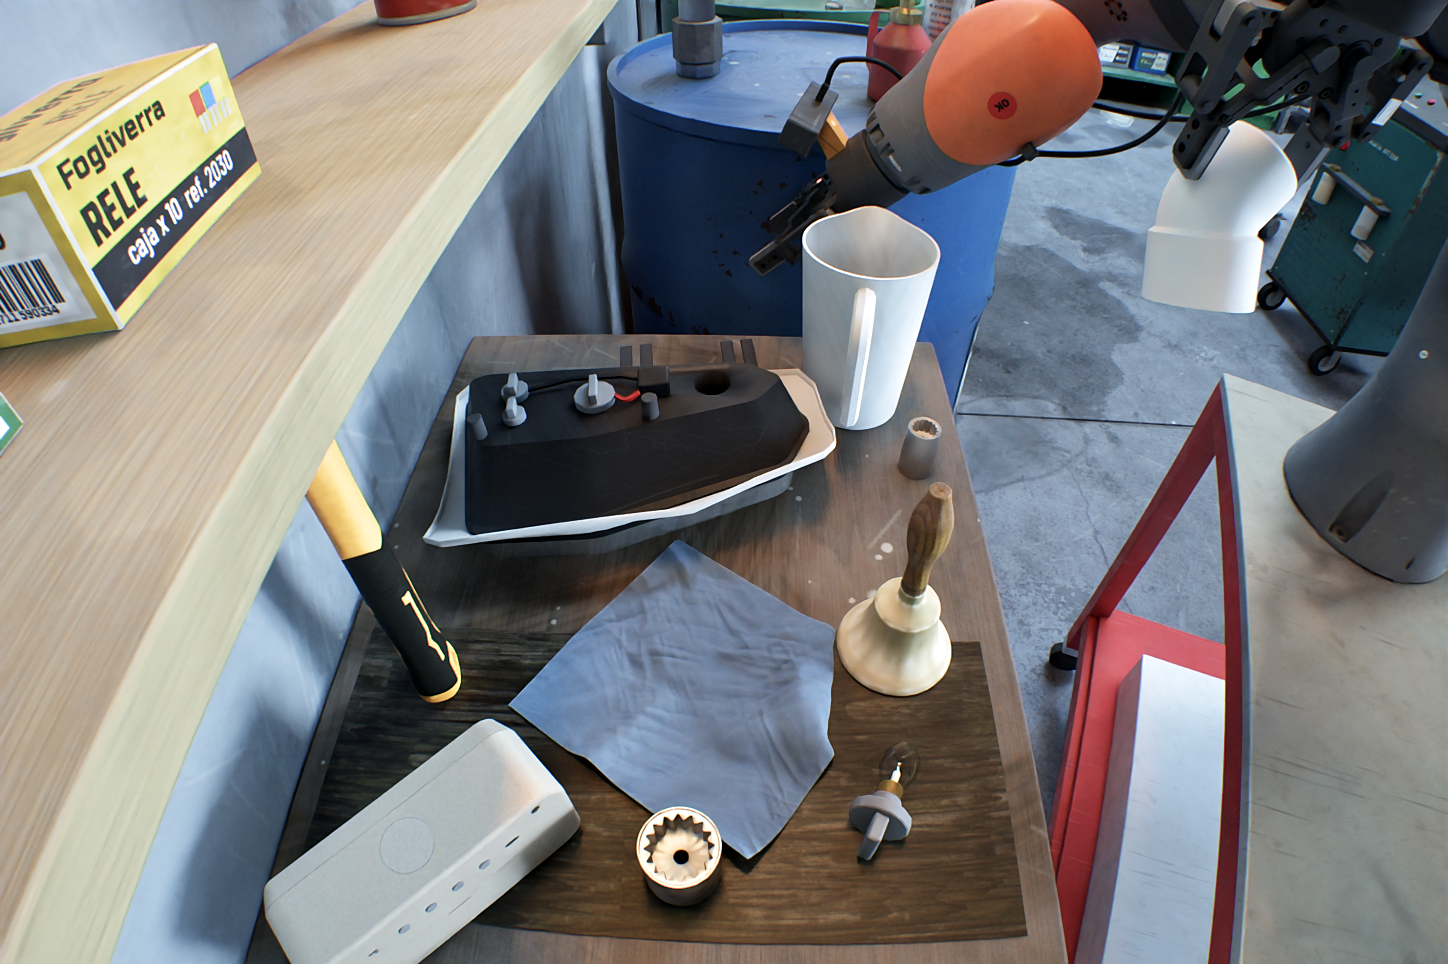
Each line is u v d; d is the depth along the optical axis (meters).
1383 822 0.487
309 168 0.231
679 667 0.501
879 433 0.662
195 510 0.122
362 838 0.338
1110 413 1.981
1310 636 0.617
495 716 0.478
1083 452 1.873
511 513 0.542
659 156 0.834
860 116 0.810
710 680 0.496
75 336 0.165
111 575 0.112
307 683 0.469
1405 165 1.629
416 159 0.228
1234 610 0.676
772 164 0.762
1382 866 0.462
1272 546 0.694
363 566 0.373
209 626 0.119
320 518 0.344
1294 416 0.840
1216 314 2.365
